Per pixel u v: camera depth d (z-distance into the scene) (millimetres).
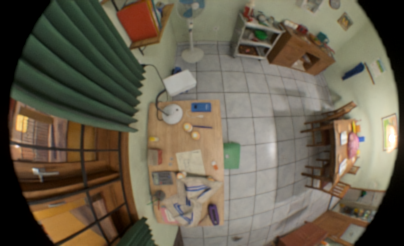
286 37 1085
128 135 527
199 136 714
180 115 754
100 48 215
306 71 1686
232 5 965
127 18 299
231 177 1374
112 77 326
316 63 1328
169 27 1170
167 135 746
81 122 191
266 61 1776
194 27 1403
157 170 695
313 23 761
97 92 246
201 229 1184
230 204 1287
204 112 781
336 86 1357
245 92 1622
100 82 265
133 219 389
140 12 293
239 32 1397
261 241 1071
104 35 206
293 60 1475
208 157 721
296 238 737
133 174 527
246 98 1601
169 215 610
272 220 1186
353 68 656
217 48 1802
